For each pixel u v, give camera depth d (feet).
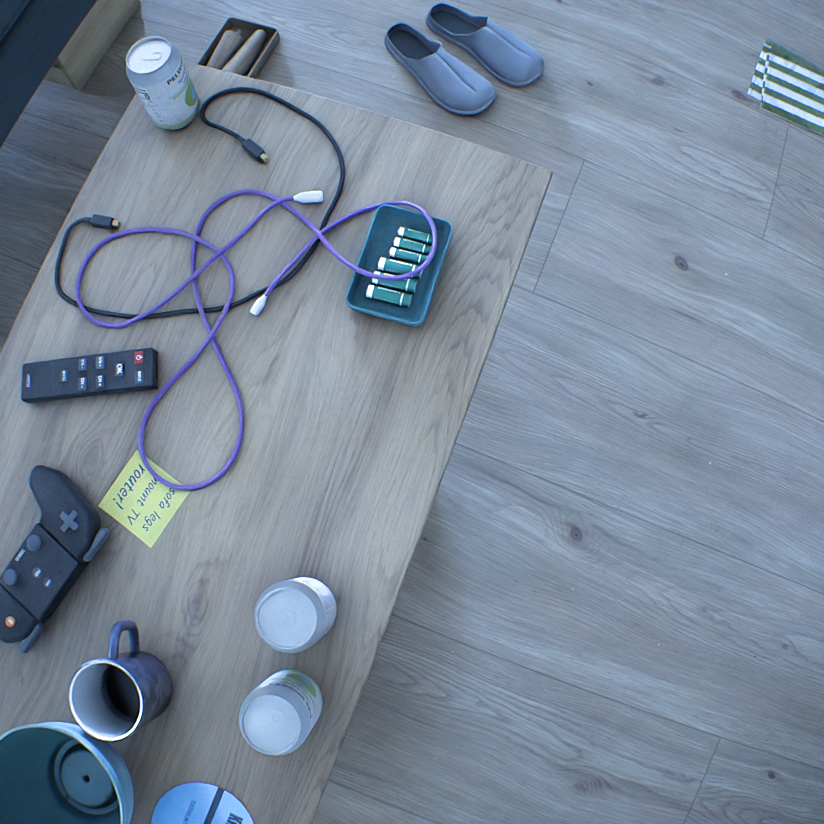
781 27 4.645
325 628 2.083
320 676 2.343
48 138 4.349
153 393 2.518
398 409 2.522
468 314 2.592
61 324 2.563
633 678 3.762
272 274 2.610
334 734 2.305
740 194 4.340
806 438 4.037
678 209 4.304
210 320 2.573
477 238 2.650
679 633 3.812
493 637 3.799
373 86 4.434
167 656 2.342
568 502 3.945
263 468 2.474
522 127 4.391
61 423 2.491
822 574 3.881
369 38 4.513
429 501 2.463
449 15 4.518
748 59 4.566
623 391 4.070
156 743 2.281
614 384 4.077
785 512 3.950
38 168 4.303
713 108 4.466
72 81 4.310
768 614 3.835
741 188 4.349
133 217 2.651
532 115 4.411
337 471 2.477
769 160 4.400
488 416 4.029
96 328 2.562
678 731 3.704
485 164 2.712
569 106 4.432
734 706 3.732
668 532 3.920
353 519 2.447
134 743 2.278
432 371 2.550
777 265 4.249
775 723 3.711
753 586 3.865
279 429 2.501
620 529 3.920
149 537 2.419
